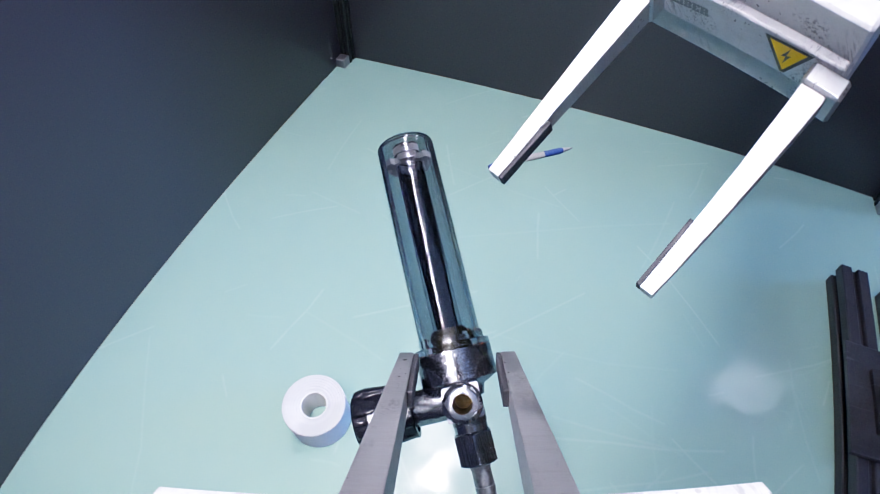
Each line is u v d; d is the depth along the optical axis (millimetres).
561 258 649
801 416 522
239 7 618
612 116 819
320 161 751
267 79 725
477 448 190
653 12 215
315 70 839
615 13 211
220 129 663
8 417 454
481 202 705
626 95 780
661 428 518
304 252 650
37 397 487
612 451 504
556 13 720
